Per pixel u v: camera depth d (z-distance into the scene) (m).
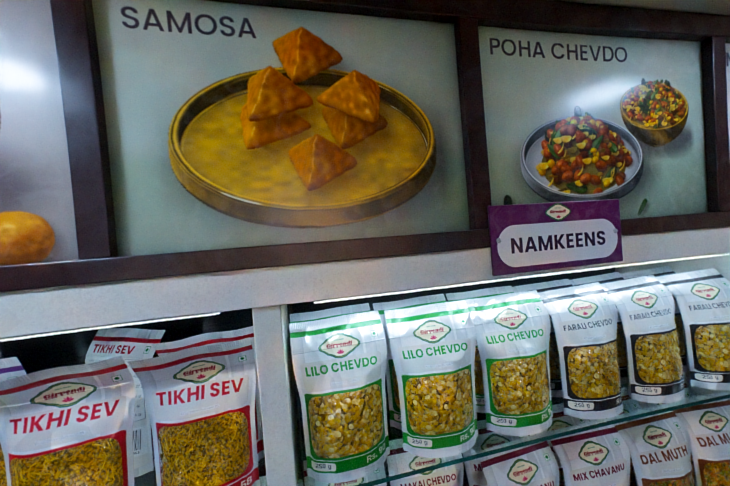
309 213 0.423
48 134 0.357
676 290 0.641
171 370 0.405
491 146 0.487
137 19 0.377
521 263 0.474
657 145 0.564
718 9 0.563
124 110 0.374
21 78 0.352
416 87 0.459
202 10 0.393
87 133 0.352
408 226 0.455
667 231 0.550
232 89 0.401
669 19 0.548
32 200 0.353
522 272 0.475
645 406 0.715
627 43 0.548
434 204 0.464
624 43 0.547
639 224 0.533
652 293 0.623
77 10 0.351
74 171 0.350
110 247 0.358
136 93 0.377
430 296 0.613
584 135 0.528
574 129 0.523
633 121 0.551
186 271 0.374
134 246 0.376
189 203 0.390
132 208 0.375
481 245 0.464
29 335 0.367
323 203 0.428
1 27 0.349
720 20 0.574
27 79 0.353
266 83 0.411
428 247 0.445
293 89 0.419
